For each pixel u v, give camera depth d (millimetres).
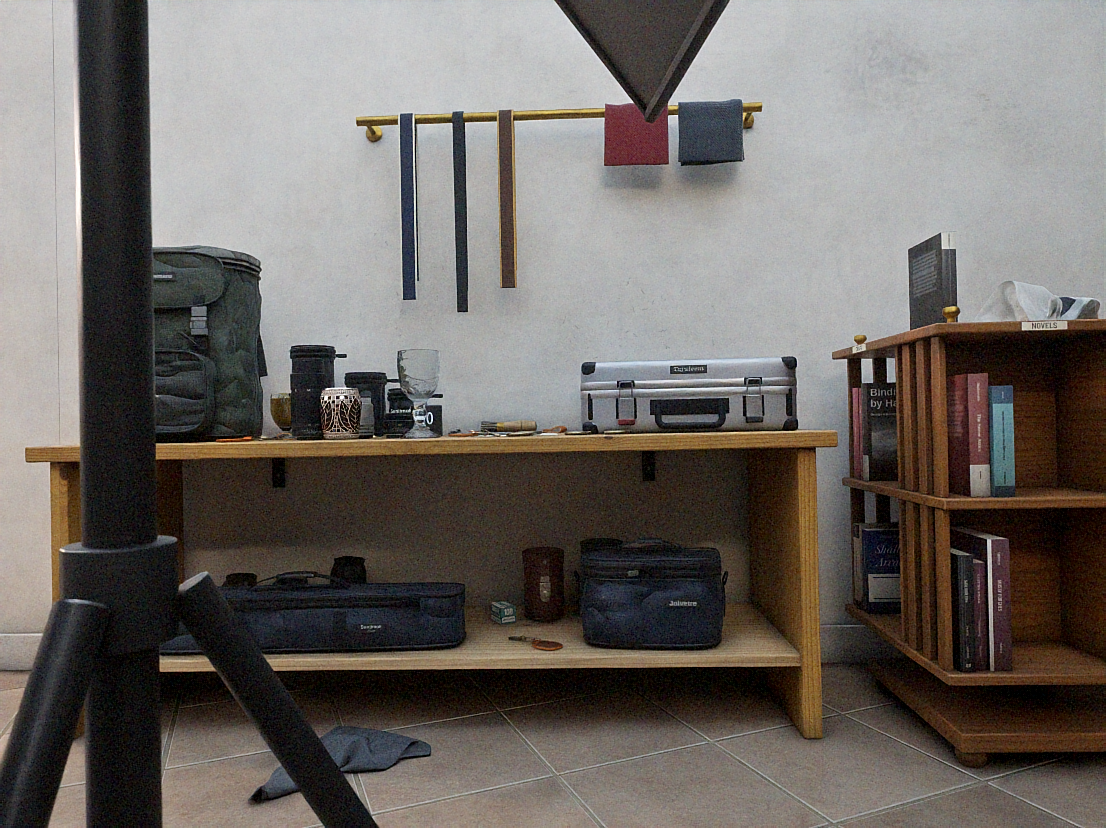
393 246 1832
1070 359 1317
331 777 335
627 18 500
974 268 1780
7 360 1866
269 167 1844
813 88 1796
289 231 1841
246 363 1566
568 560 1811
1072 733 1222
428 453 1373
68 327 1861
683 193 1806
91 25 293
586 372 1457
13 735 252
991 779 1203
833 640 1775
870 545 1570
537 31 1821
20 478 1863
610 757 1306
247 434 1558
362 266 1834
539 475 1815
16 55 1870
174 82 1854
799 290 1795
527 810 1133
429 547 1824
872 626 1504
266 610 1439
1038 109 1776
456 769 1273
